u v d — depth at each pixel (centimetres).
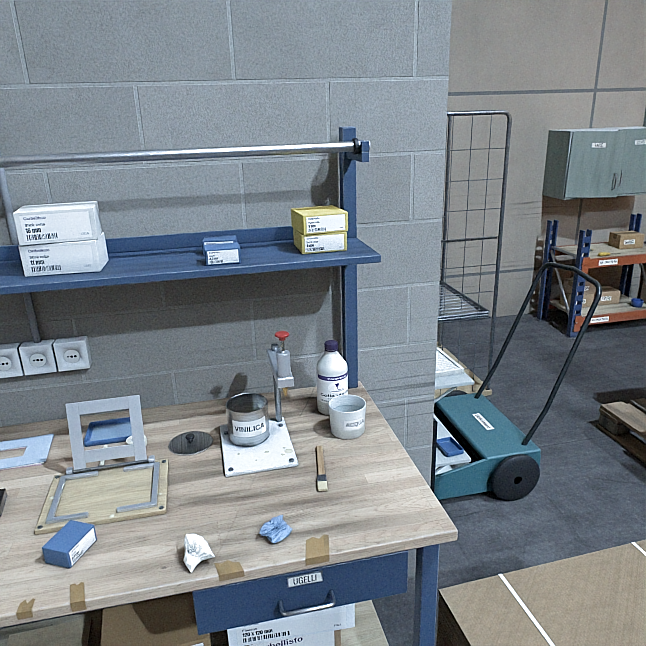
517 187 460.7
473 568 228.6
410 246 176.8
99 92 144.2
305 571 120.0
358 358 185.8
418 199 172.2
